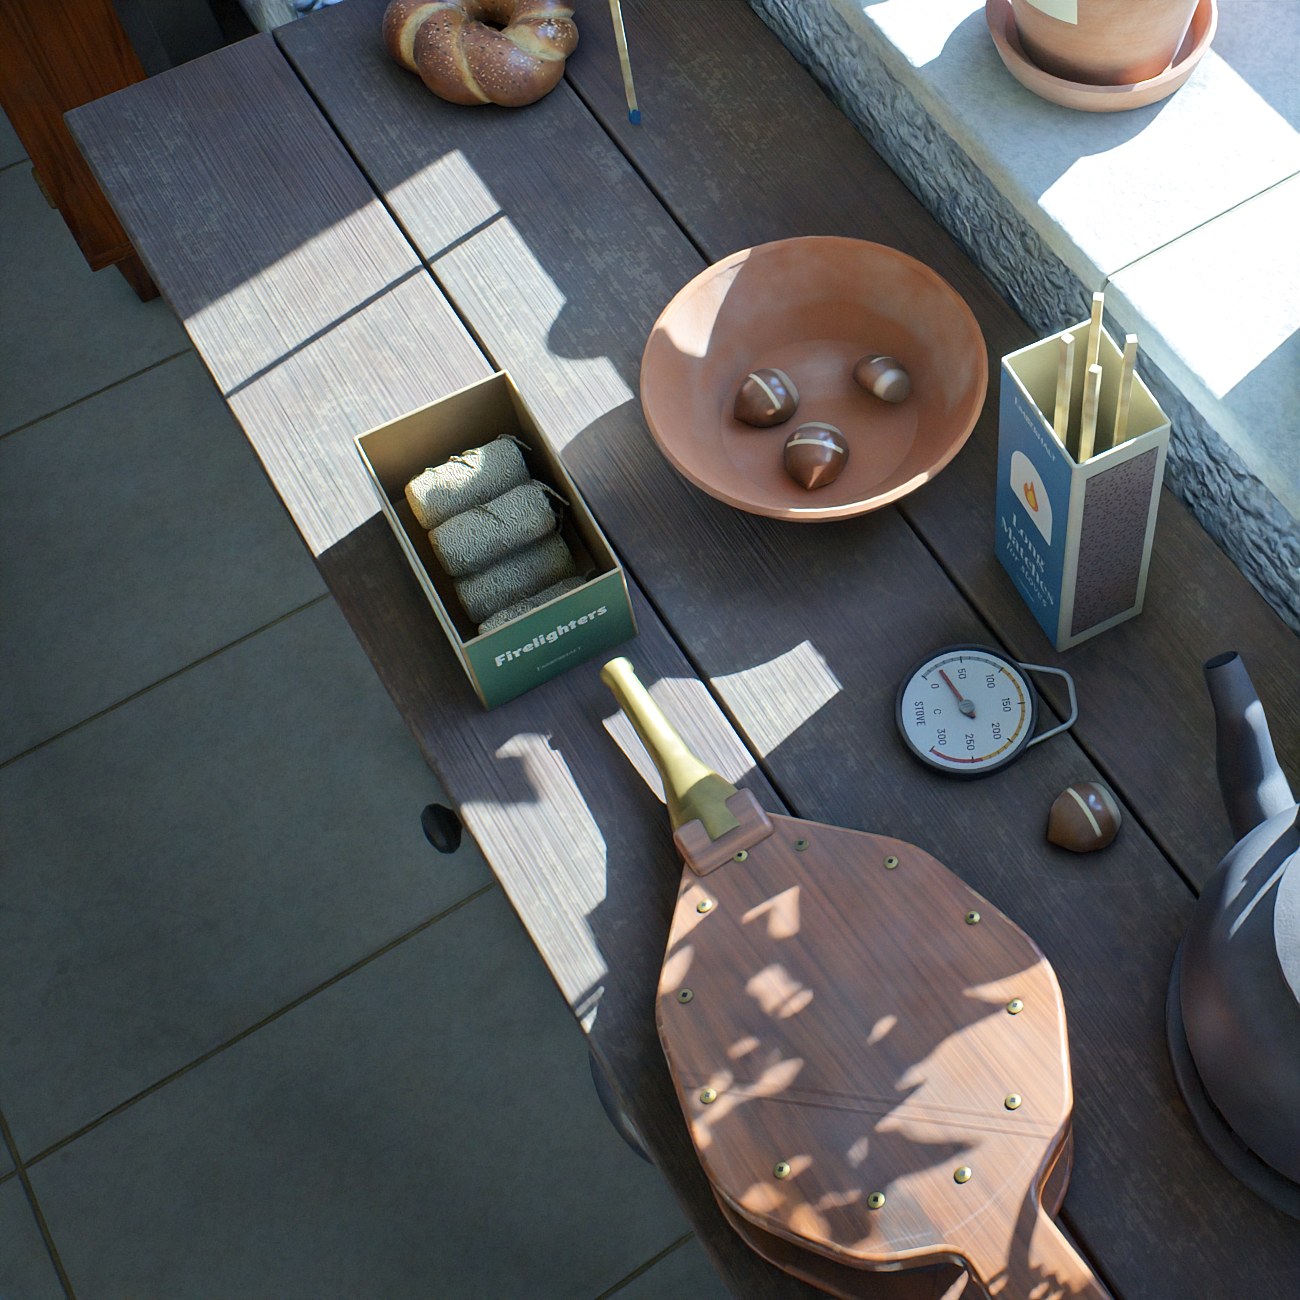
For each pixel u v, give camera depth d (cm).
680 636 95.3
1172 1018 83.3
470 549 92.2
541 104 115.3
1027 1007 79.3
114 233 191.5
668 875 88.2
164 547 186.6
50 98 177.0
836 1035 79.2
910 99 110.5
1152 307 92.8
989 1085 77.1
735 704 93.2
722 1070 78.6
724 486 96.7
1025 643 95.8
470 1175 154.8
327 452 100.6
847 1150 75.7
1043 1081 77.0
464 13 116.1
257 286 106.6
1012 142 98.6
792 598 96.7
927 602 96.9
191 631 181.6
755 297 103.7
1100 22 95.0
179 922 165.7
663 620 96.3
